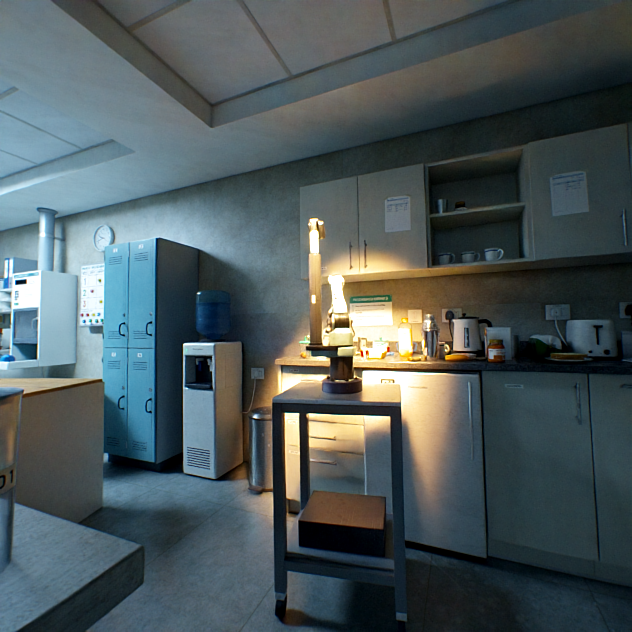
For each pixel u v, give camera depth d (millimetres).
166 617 1218
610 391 1324
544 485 1395
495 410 1476
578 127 1889
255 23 1573
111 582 305
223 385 2417
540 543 1392
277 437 1237
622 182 1545
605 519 1314
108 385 2639
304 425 1573
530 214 1699
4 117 2224
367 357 1709
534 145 1687
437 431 1535
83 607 282
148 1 1460
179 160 2544
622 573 1337
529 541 1407
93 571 302
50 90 1782
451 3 1498
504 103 1958
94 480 1940
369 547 1217
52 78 1698
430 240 1883
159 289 2513
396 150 2285
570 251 1610
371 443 1650
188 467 2395
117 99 1860
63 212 3592
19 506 418
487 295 2033
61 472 1731
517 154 1785
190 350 2430
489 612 1219
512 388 1454
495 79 1766
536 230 1669
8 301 3633
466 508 1475
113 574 307
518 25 1488
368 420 1660
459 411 1502
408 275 2107
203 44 1685
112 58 1581
